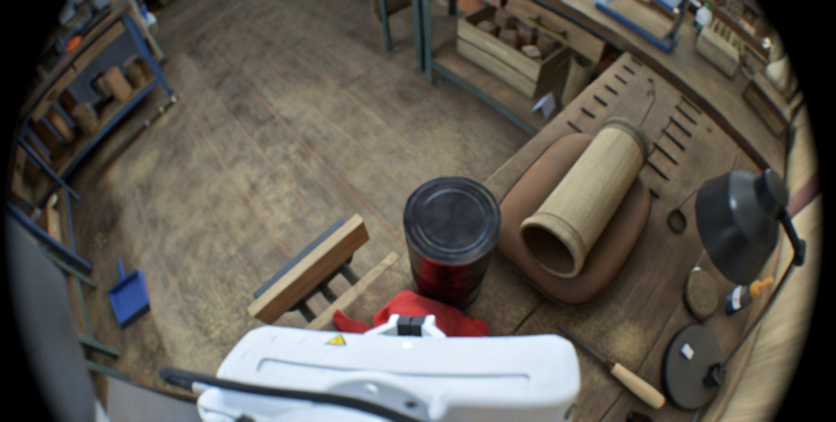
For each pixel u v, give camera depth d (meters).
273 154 1.681
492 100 1.544
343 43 2.034
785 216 0.200
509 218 0.538
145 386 0.700
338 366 0.187
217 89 1.957
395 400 0.155
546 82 1.501
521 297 0.542
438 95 1.784
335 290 1.375
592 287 0.484
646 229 0.576
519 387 0.163
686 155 0.644
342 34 2.082
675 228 0.560
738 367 0.405
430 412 0.148
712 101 0.696
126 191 1.673
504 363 0.181
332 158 1.645
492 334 0.520
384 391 0.154
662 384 0.448
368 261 1.420
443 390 0.167
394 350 0.202
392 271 0.572
